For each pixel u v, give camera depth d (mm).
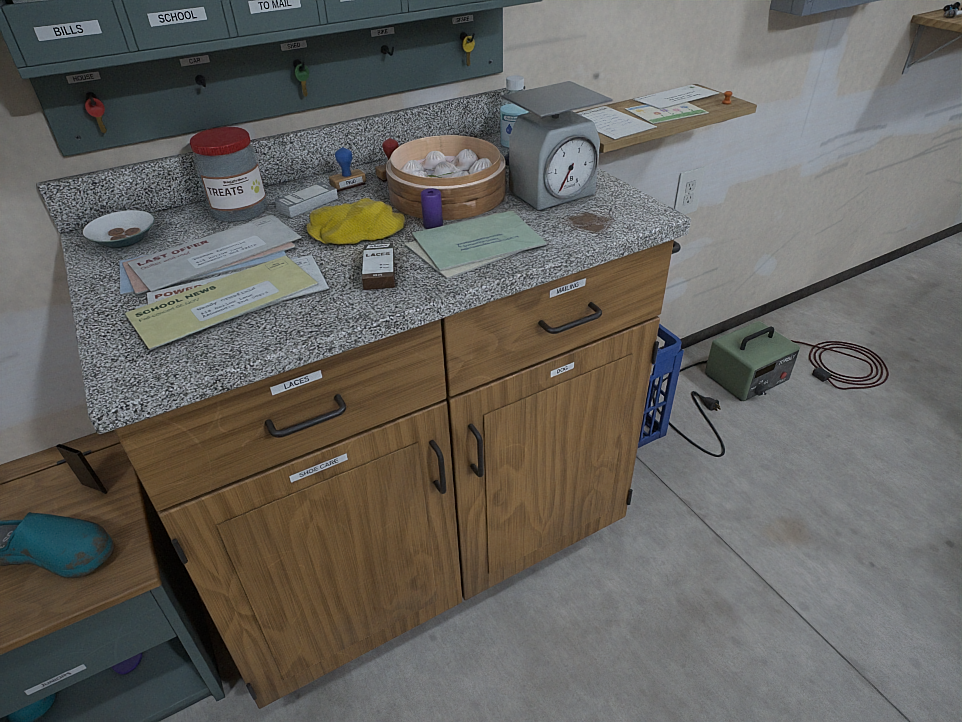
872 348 2261
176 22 929
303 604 1168
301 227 1118
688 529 1705
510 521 1358
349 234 1063
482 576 1427
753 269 2243
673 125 1443
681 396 2098
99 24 889
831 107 1984
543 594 1572
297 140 1230
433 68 1292
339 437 1000
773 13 1670
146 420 823
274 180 1249
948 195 2642
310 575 1135
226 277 981
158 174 1144
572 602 1554
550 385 1187
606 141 1382
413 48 1252
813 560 1626
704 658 1444
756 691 1387
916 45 2016
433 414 1075
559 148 1081
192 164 1163
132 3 894
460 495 1230
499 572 1453
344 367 932
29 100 1018
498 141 1397
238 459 927
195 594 1533
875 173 2296
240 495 964
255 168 1118
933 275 2604
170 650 1428
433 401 1059
